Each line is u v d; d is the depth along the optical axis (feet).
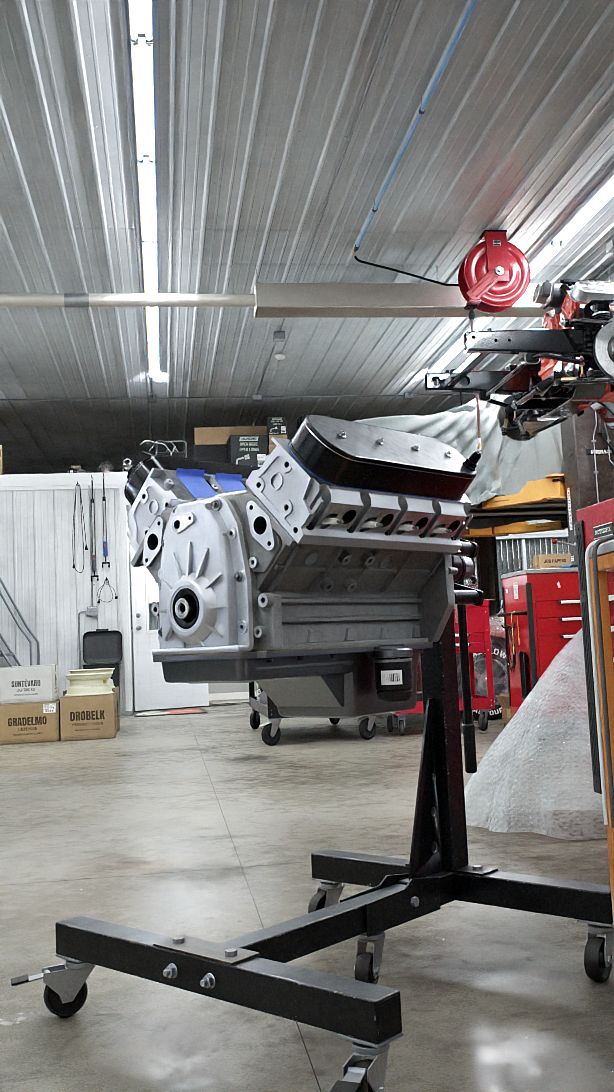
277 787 17.395
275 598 6.142
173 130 19.268
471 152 20.798
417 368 37.342
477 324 31.497
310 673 6.538
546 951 7.792
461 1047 6.049
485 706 25.849
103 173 21.001
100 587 38.965
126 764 22.007
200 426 45.428
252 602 6.158
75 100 18.180
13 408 40.361
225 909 9.479
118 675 37.556
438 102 18.807
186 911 9.472
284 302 25.867
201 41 16.587
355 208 23.270
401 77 17.925
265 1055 6.066
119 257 25.490
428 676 8.137
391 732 26.648
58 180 21.082
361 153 20.542
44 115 18.517
